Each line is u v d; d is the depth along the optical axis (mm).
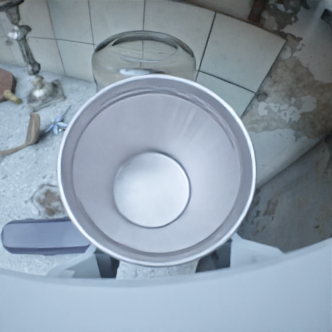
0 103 495
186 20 319
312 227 354
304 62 298
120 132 150
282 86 368
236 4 265
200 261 1074
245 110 456
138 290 50
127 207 216
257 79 371
